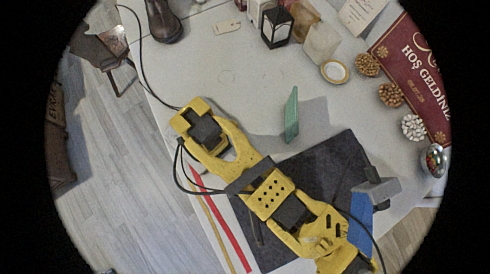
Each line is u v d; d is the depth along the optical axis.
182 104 0.501
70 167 1.183
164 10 0.523
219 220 0.424
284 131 0.481
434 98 0.415
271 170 0.199
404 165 0.456
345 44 0.558
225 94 0.509
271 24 0.473
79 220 1.086
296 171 0.450
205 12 0.592
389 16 0.459
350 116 0.492
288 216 0.181
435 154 0.448
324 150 0.464
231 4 0.602
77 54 0.806
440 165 0.432
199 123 0.212
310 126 0.485
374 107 0.500
